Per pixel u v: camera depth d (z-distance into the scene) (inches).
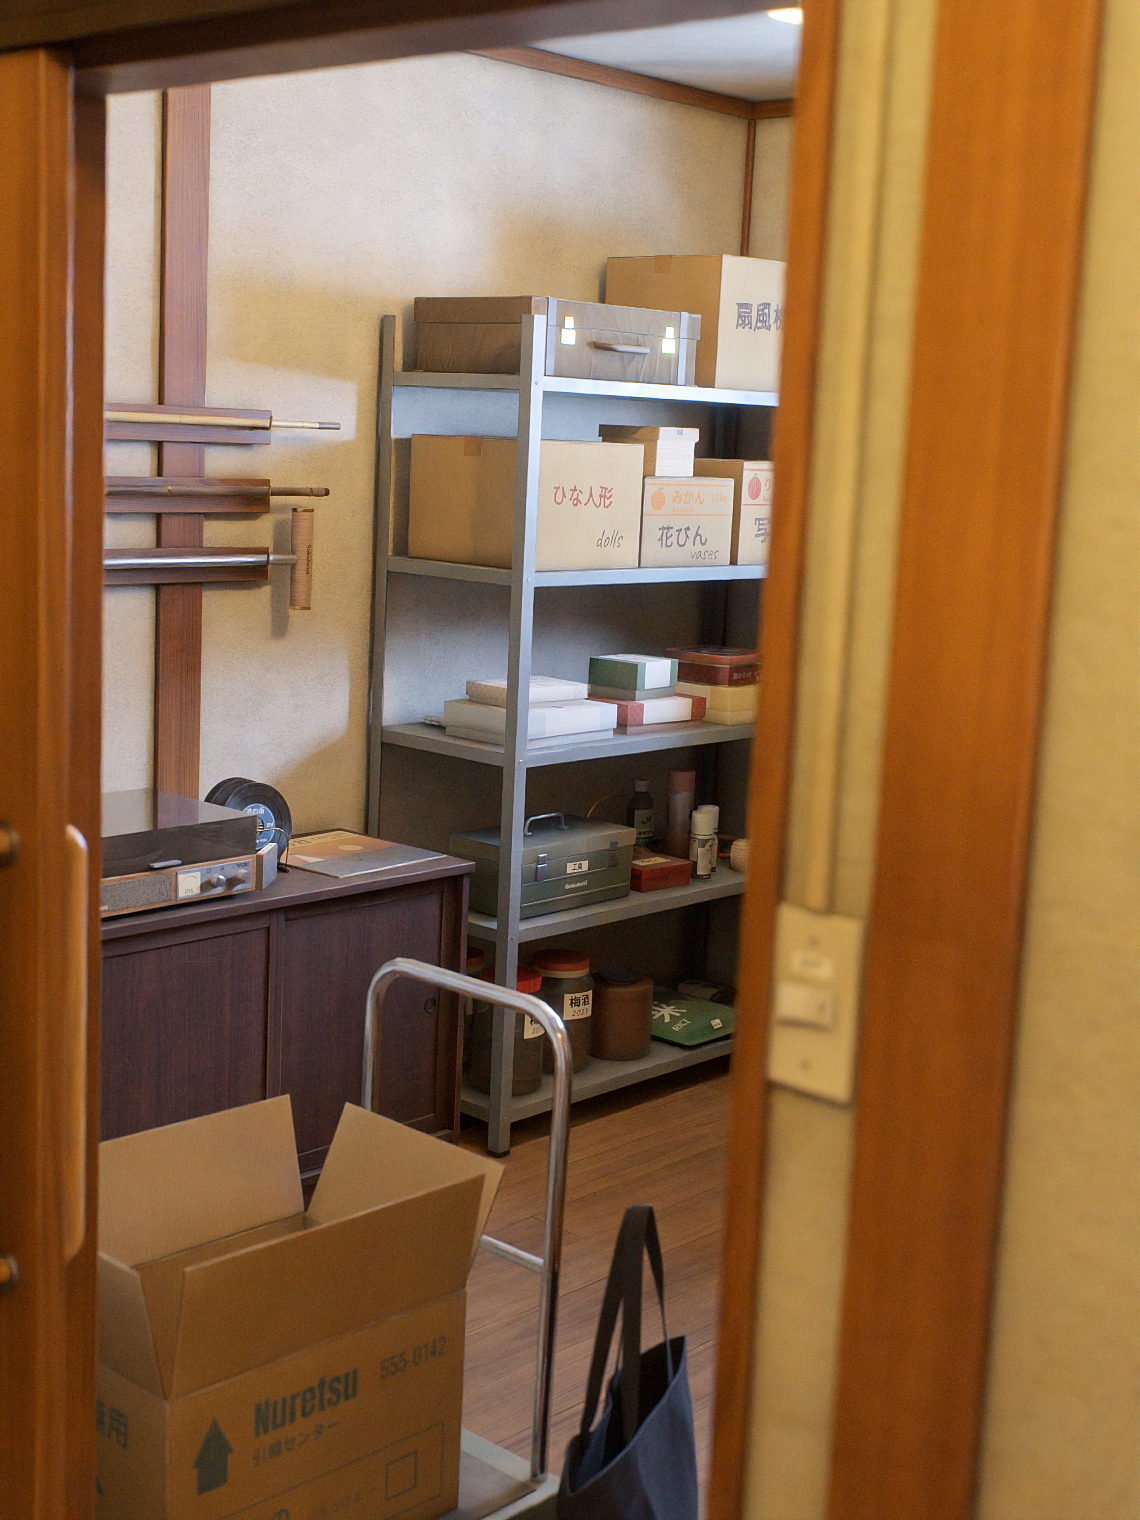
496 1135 184.94
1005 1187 52.84
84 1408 89.87
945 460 51.38
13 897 79.60
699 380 196.10
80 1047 83.01
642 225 210.81
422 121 186.48
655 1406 112.05
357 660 190.23
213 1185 114.64
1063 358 48.97
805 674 55.73
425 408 191.96
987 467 50.57
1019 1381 53.08
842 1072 55.77
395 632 193.31
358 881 168.94
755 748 56.44
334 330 182.38
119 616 169.74
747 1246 58.26
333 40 66.34
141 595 171.07
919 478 51.95
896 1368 54.95
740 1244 58.43
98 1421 99.99
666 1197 177.62
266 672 182.32
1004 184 49.55
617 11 59.51
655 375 188.82
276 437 179.27
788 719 55.79
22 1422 82.70
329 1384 103.23
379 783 191.56
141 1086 155.70
